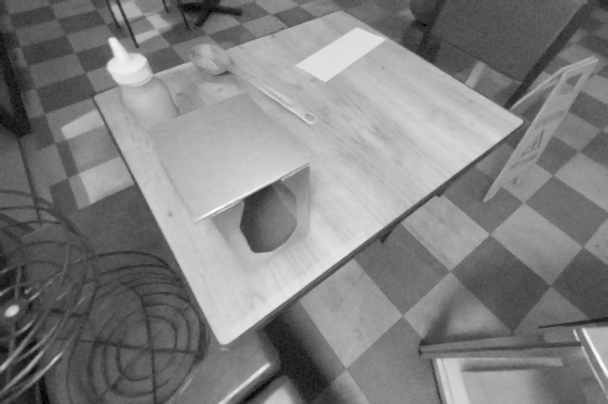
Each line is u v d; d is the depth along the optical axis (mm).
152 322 591
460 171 463
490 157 1489
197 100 543
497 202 1333
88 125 1539
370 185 443
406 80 596
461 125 524
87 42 1986
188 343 560
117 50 297
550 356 447
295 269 366
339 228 400
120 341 558
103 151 1441
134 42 1929
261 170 239
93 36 2031
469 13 805
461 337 1009
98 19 2164
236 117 274
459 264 1159
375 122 522
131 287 584
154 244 686
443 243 1209
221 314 333
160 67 1847
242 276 359
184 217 403
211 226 396
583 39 2193
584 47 2128
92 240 687
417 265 1152
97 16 2189
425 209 1301
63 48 1938
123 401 517
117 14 2214
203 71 568
